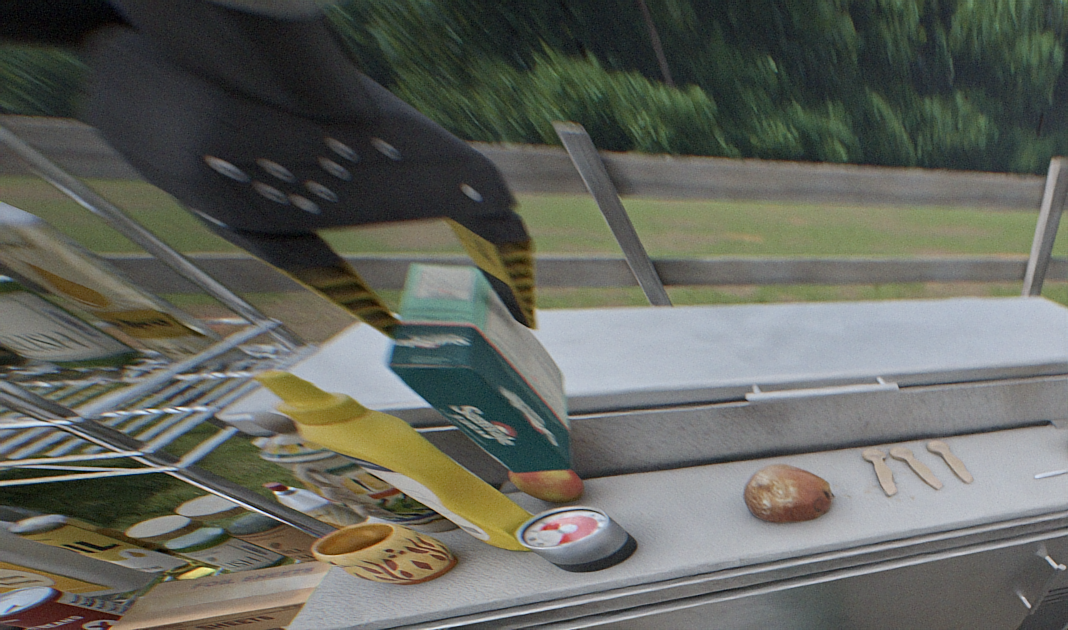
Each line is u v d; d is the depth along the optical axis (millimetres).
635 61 27332
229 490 416
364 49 29774
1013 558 559
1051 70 42209
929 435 601
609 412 440
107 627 605
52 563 624
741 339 538
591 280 1906
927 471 524
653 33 24925
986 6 36068
